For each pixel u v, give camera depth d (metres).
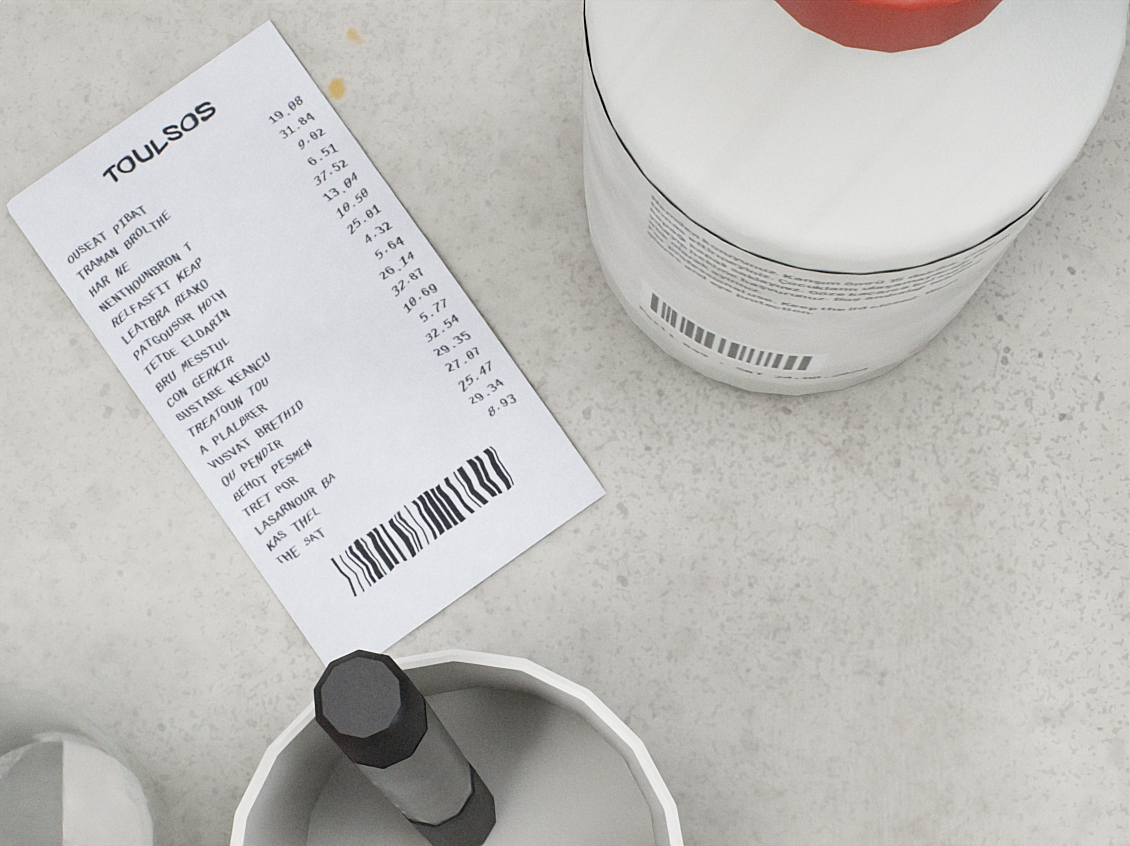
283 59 0.528
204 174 0.525
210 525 0.518
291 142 0.526
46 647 0.516
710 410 0.521
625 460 0.520
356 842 0.509
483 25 0.530
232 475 0.519
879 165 0.372
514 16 0.530
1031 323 0.523
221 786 0.513
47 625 0.516
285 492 0.519
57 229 0.524
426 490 0.518
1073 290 0.524
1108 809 0.512
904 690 0.515
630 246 0.456
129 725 0.514
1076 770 0.513
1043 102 0.376
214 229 0.524
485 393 0.520
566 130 0.527
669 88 0.379
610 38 0.386
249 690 0.515
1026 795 0.512
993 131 0.373
